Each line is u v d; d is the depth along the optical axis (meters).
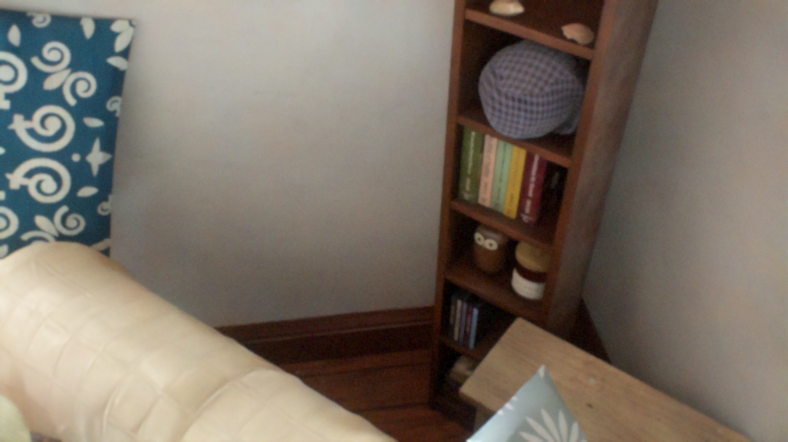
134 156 1.378
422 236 1.621
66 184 1.192
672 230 1.318
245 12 1.223
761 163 1.046
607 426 1.124
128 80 1.274
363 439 0.832
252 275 1.625
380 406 1.733
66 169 1.187
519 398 0.799
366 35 1.282
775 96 1.003
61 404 0.927
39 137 1.153
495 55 1.144
